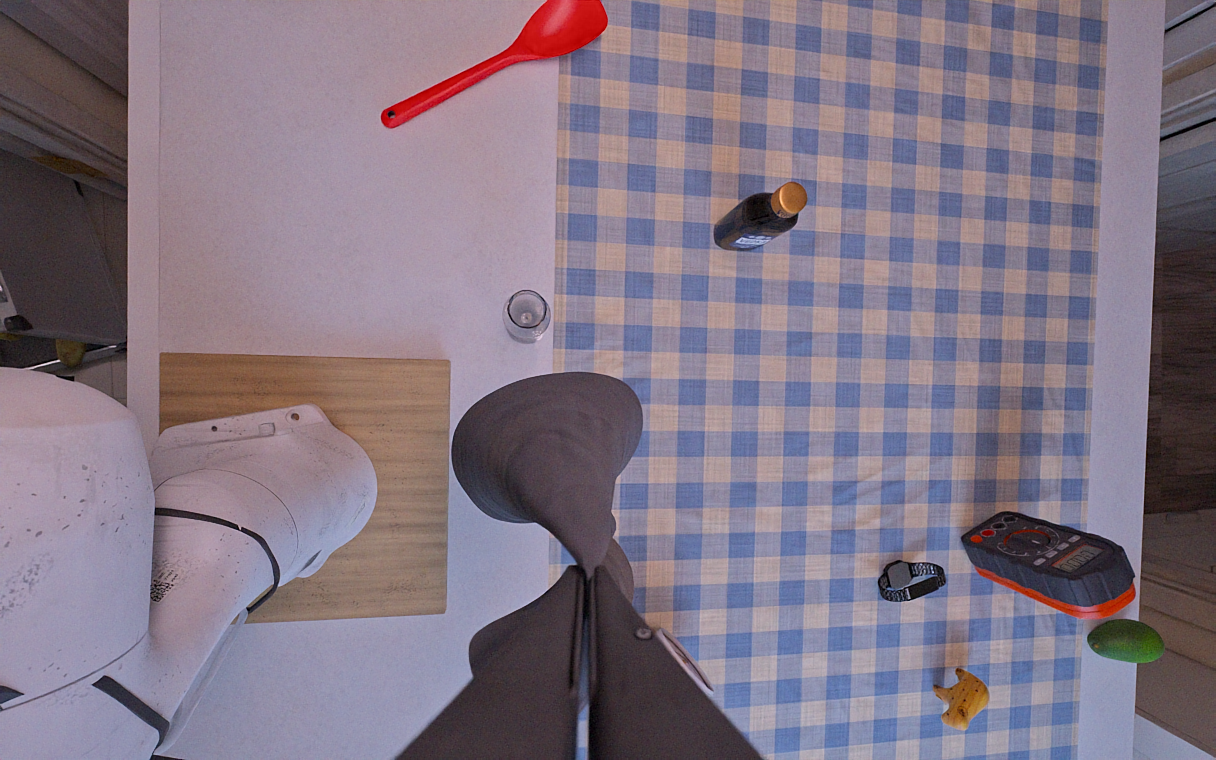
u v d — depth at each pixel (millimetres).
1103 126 719
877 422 674
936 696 694
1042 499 717
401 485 566
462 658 597
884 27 662
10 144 1002
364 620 579
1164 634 1009
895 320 674
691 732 71
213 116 543
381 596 565
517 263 597
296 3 553
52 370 1305
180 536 319
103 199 1317
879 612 681
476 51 584
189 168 541
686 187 625
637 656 91
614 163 610
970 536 689
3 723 193
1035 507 715
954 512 695
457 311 587
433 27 576
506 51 574
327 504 463
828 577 668
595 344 612
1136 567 747
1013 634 715
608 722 75
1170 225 1525
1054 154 707
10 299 959
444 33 578
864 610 677
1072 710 733
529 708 76
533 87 595
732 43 630
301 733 571
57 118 919
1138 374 740
